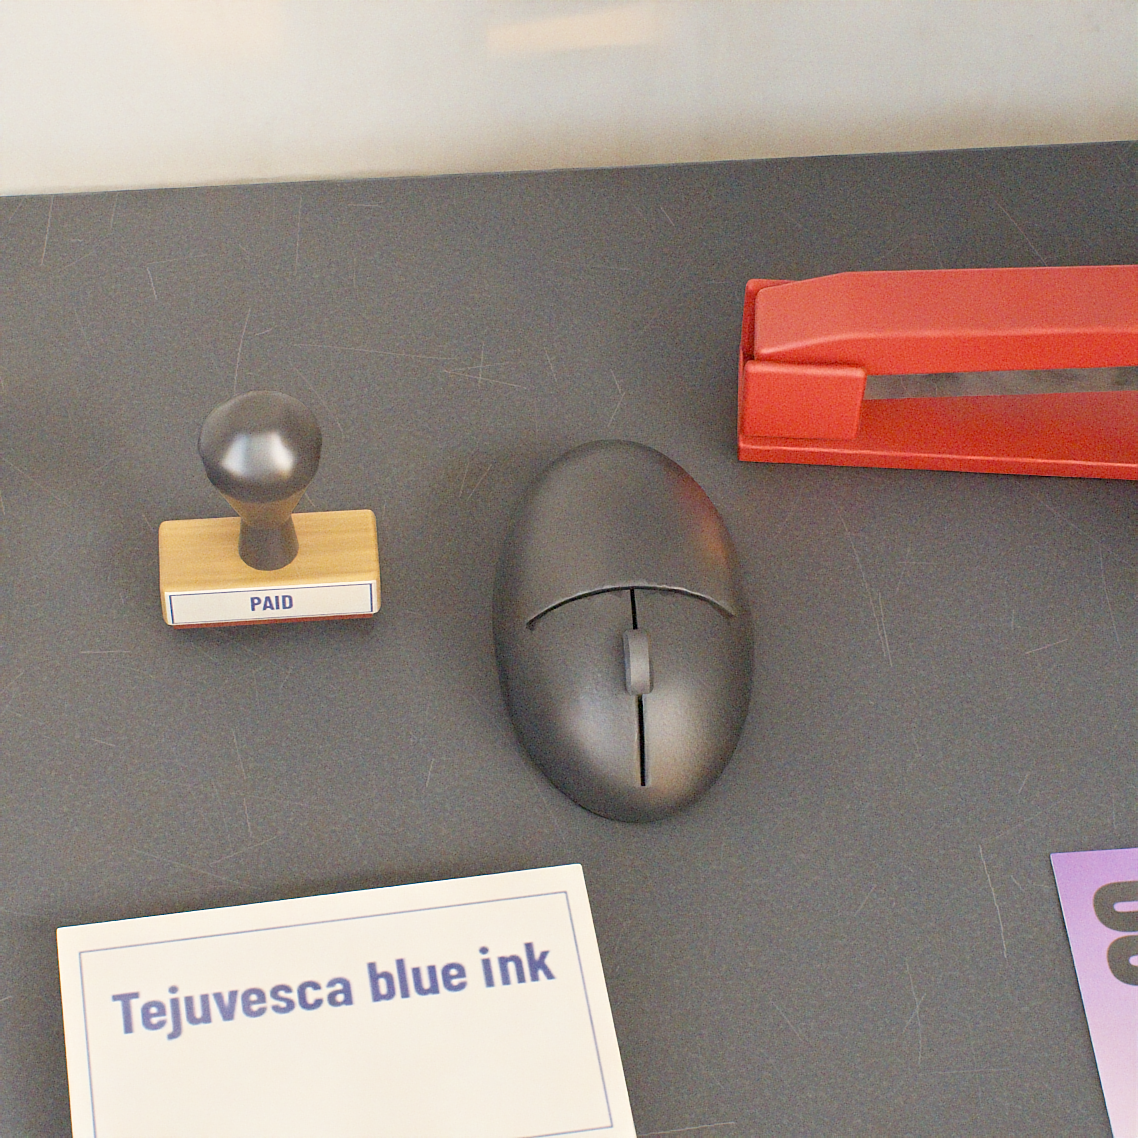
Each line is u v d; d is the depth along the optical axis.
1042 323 0.769
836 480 0.795
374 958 0.690
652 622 0.725
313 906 0.698
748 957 0.708
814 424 0.790
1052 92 0.905
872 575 0.777
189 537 0.758
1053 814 0.734
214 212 0.849
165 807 0.730
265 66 0.872
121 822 0.727
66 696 0.749
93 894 0.715
